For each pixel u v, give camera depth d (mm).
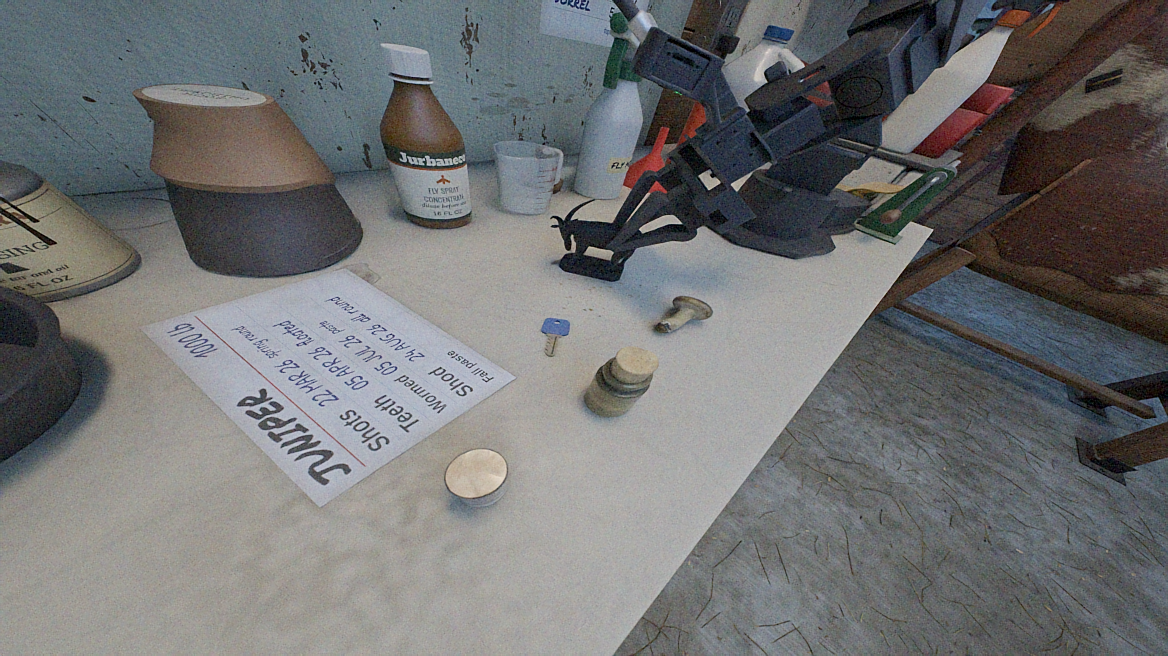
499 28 412
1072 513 1190
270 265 265
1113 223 1089
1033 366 1528
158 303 236
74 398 177
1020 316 2287
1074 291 1233
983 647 850
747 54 578
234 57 301
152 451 170
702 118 556
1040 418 1540
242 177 234
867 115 225
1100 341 2213
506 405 223
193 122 214
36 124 265
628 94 395
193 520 153
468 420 210
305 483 169
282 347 224
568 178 546
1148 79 977
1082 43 792
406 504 171
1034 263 1245
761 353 305
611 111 402
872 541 999
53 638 122
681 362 280
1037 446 1404
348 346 233
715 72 194
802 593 870
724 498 201
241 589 139
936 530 1058
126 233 281
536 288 320
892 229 583
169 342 213
